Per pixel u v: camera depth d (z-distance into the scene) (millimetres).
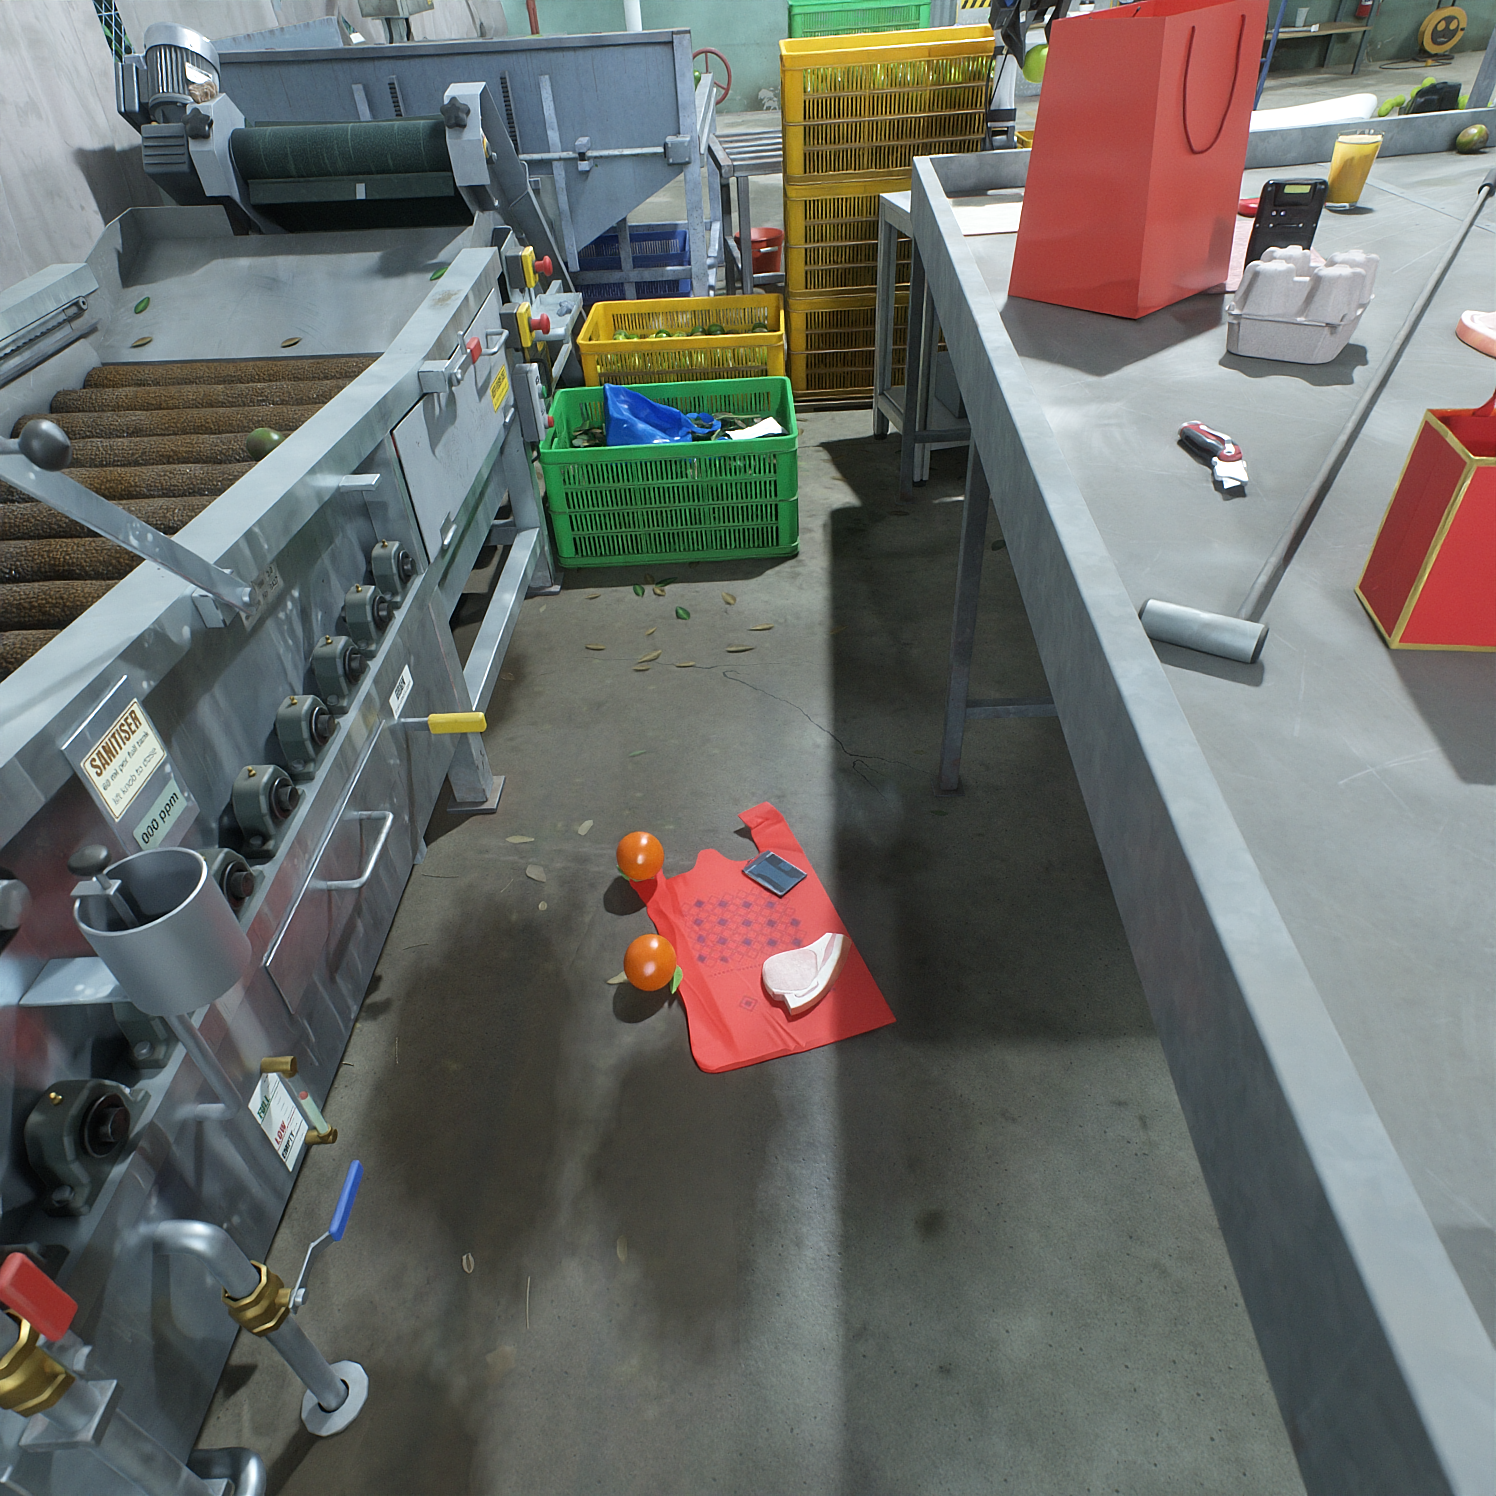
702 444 2283
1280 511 1017
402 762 1414
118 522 770
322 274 2180
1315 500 1031
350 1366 1097
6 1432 687
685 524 2415
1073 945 1493
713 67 8420
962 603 1527
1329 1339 413
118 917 759
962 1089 1317
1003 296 1653
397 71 2925
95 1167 784
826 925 1531
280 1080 1051
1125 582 927
